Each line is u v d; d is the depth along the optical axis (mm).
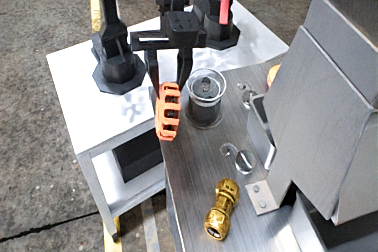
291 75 434
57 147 1574
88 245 1260
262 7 2542
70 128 869
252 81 780
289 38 2260
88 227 1308
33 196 1395
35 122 1678
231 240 518
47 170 1485
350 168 376
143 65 1043
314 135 401
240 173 603
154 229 1309
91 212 1352
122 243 1268
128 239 1280
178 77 551
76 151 819
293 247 513
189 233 524
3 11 2404
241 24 1241
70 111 911
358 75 312
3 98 1791
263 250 508
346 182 380
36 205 1367
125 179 1180
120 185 1192
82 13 2413
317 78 375
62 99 942
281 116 482
